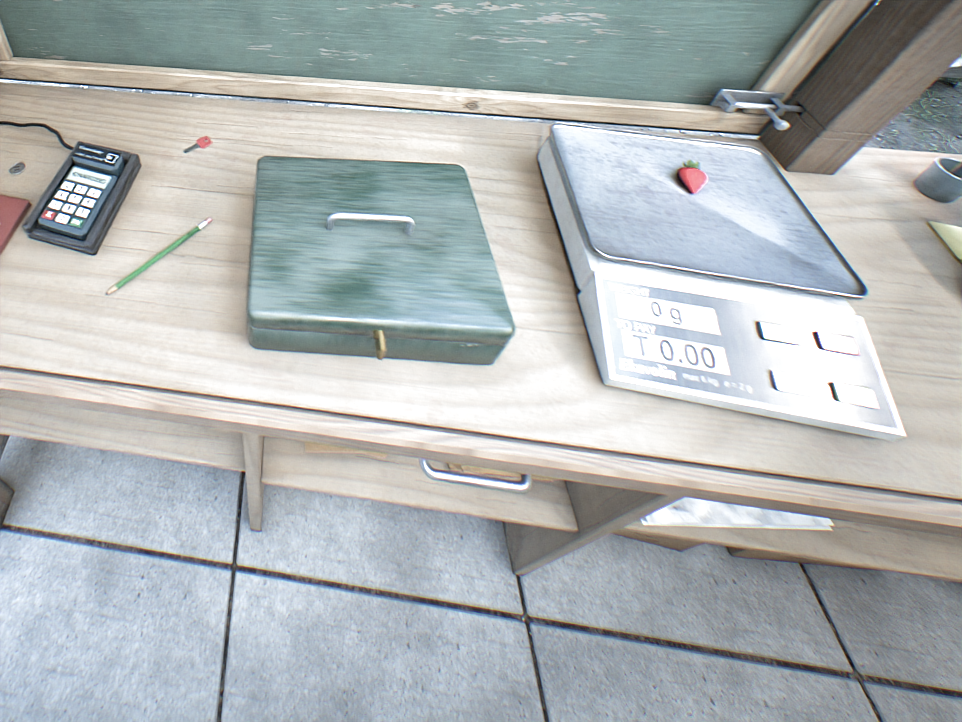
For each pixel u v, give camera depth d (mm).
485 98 906
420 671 997
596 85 884
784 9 757
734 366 579
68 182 790
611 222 671
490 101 909
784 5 754
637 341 598
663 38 812
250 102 978
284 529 1158
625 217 676
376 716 957
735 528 820
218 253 742
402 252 642
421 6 831
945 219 761
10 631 1048
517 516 880
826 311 597
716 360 583
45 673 1005
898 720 942
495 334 570
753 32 786
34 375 625
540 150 875
